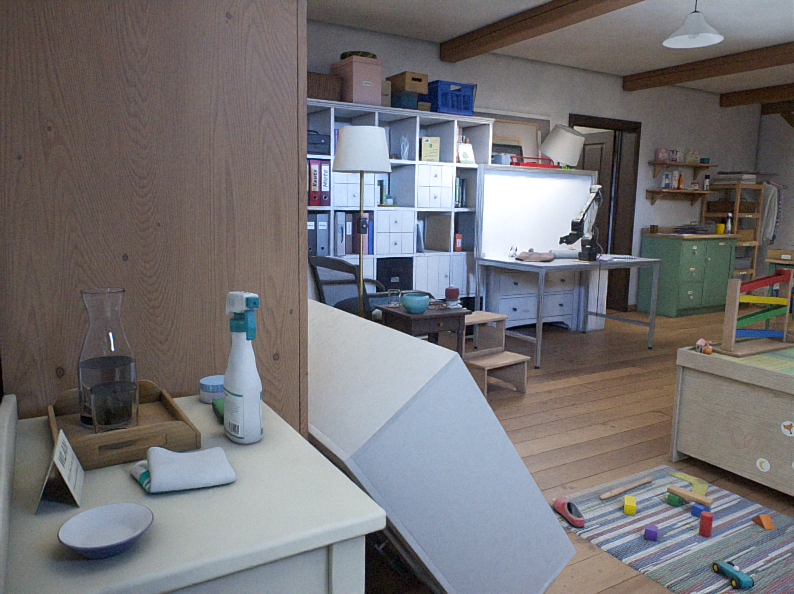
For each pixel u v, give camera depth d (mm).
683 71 5698
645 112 6518
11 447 809
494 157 5053
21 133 1035
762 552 2052
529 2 4049
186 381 1236
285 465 864
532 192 5065
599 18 4365
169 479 770
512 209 4975
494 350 3836
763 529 2201
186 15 1140
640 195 6663
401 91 4511
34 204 1059
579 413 3424
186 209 1189
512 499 1532
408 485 1355
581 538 2131
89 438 832
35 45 1028
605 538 2122
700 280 6590
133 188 1136
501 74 5484
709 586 1862
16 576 601
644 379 4126
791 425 2334
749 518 2278
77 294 1113
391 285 4700
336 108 4296
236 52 1196
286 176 1282
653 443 3004
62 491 776
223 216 1227
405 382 1383
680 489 2372
